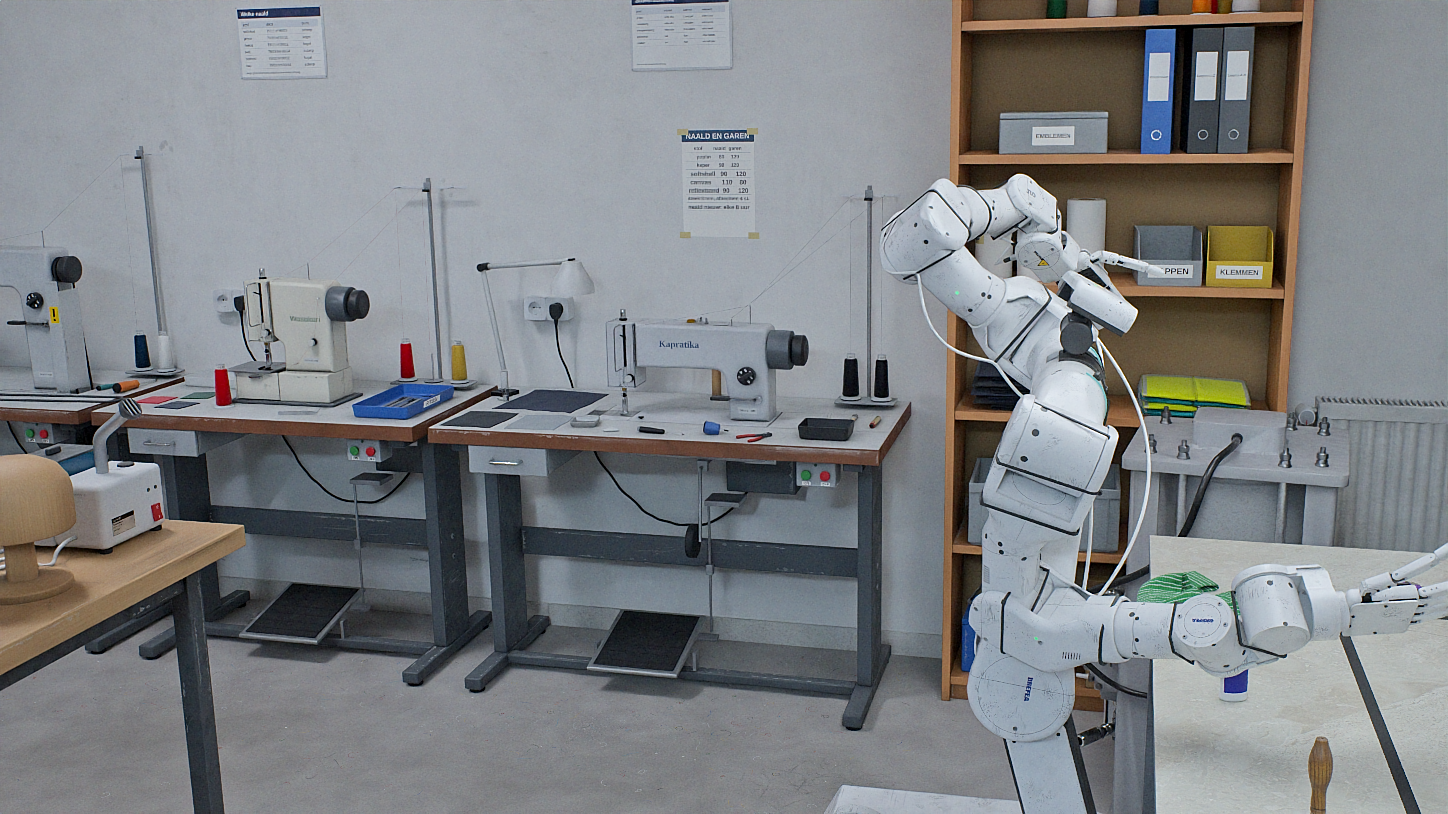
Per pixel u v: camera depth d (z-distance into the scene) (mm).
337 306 4005
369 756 3596
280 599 4369
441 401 4074
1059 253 2496
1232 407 3536
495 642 4124
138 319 4631
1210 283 3482
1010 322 2290
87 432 4430
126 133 4495
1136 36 3640
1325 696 2071
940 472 4035
